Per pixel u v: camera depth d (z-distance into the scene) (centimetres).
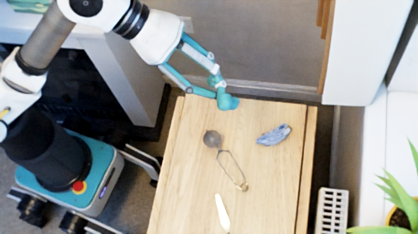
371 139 85.5
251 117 112.6
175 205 105.6
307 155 107.3
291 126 110.4
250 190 105.0
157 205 108.9
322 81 84.8
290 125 110.5
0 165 197.8
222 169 107.9
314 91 186.1
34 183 148.7
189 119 114.3
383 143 85.0
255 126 111.5
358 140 121.3
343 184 143.1
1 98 77.8
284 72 179.4
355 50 70.7
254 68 180.6
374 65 73.9
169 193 106.9
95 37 128.3
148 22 67.6
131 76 159.4
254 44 165.4
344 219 103.7
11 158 127.5
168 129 195.7
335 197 106.0
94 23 65.1
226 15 152.6
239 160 108.3
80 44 139.5
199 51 76.1
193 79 194.7
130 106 176.4
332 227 103.3
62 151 132.8
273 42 162.2
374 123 86.8
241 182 106.0
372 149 84.7
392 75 85.9
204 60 72.1
